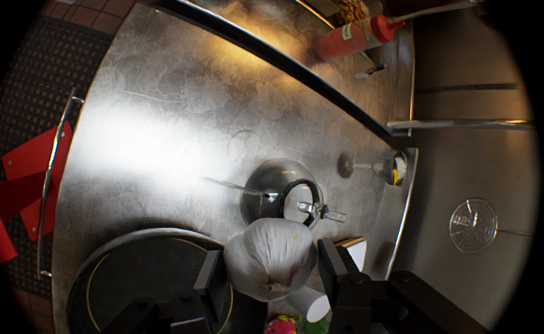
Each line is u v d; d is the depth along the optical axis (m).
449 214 0.567
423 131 0.705
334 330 0.058
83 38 0.886
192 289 0.093
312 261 0.122
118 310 0.320
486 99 0.508
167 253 0.367
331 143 0.545
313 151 0.517
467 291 0.439
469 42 0.559
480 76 0.527
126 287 0.330
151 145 0.349
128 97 0.321
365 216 0.641
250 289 0.117
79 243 0.292
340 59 0.535
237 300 0.431
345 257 0.112
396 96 0.679
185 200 0.384
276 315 0.504
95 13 0.893
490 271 0.401
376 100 0.620
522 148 0.388
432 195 0.631
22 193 0.511
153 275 0.355
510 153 0.424
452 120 0.479
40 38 0.734
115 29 0.979
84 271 0.227
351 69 0.557
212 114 0.396
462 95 0.588
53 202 0.888
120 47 0.302
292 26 0.455
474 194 0.511
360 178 0.612
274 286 0.107
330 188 0.553
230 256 0.122
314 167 0.522
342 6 0.592
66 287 0.275
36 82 0.781
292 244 0.117
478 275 0.429
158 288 0.360
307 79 0.522
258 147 0.447
